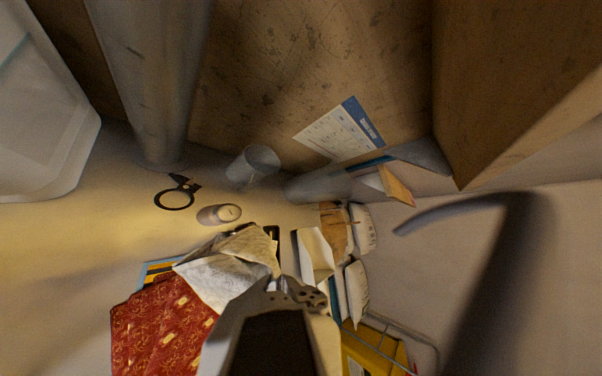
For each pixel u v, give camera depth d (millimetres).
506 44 64
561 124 66
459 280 1119
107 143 200
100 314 157
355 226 1383
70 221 161
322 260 409
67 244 156
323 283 344
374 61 145
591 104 54
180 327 183
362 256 1690
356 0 104
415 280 1307
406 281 1353
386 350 1194
